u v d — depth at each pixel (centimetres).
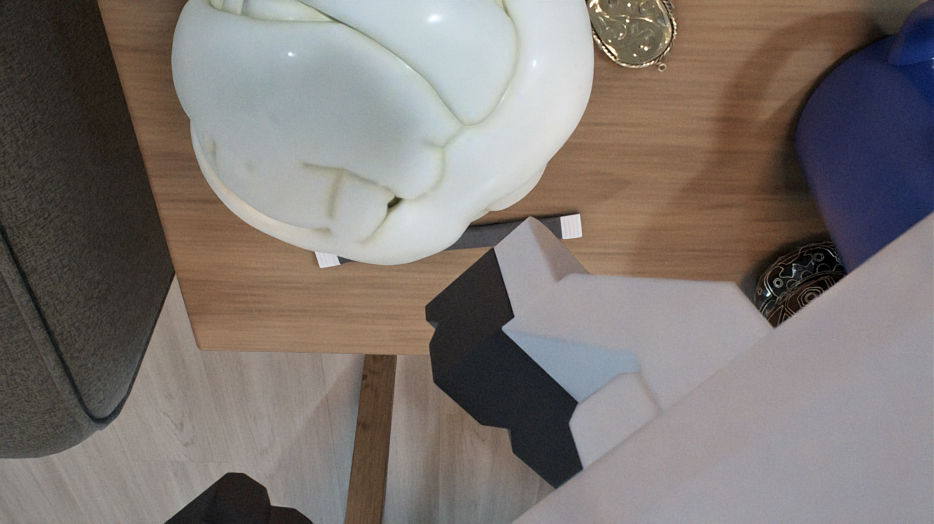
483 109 21.1
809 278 33.9
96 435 139.6
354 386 130.5
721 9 28.1
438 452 142.6
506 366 7.3
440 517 156.9
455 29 20.0
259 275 36.5
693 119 31.0
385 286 36.9
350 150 21.3
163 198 33.6
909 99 25.8
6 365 35.3
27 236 33.1
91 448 142.2
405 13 19.7
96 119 36.4
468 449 141.9
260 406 134.1
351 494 104.2
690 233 34.8
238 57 20.9
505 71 20.9
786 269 34.3
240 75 21.0
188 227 34.7
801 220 34.3
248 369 127.9
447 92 20.7
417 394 131.8
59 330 36.4
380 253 24.3
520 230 8.2
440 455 143.2
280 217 23.9
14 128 31.0
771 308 35.2
